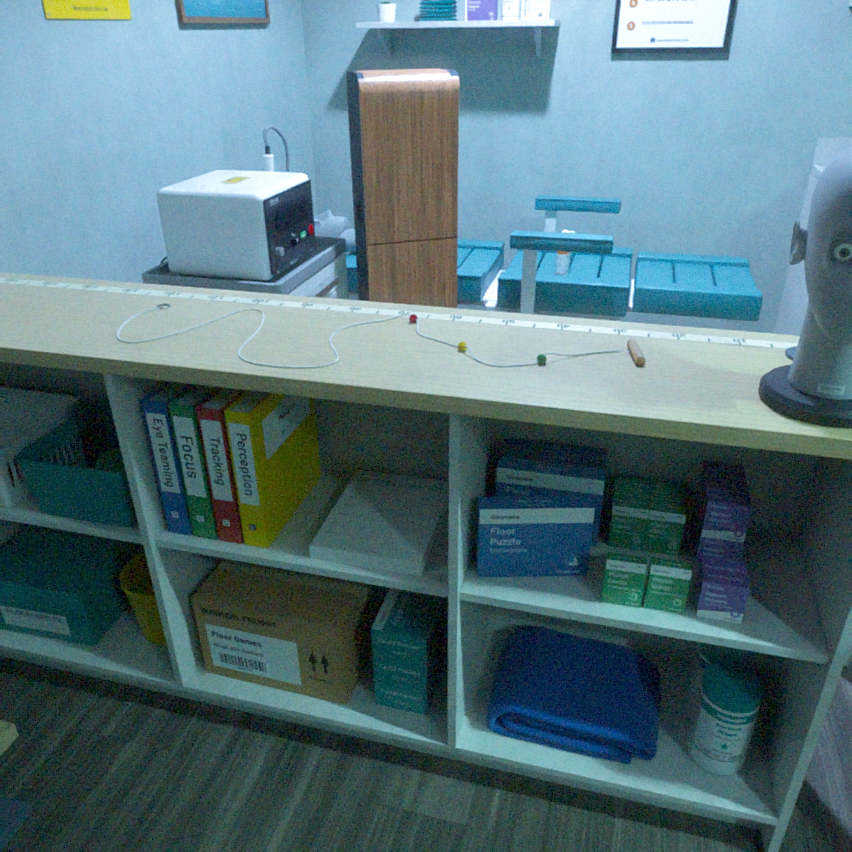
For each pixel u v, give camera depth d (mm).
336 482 1642
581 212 3298
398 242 2354
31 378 1798
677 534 1378
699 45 2882
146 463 1414
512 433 1515
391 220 2308
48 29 1887
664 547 1398
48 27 1886
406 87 2146
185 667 1642
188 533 1473
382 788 1548
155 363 1213
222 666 1650
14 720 1711
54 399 1739
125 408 1333
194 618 1655
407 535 1418
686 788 1410
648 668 1610
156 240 2419
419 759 1608
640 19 2894
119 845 1446
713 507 1294
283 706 1591
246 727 1687
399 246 2353
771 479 1412
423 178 2277
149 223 2374
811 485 1394
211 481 1393
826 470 1312
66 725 1697
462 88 3192
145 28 2246
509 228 3415
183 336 1318
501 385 1123
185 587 1603
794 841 1437
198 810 1509
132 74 2214
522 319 1374
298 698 1610
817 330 992
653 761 1462
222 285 2016
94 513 1499
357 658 1626
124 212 2251
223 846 1441
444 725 1543
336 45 3248
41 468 1472
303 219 2182
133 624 1816
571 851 1425
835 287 913
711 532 1318
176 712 1726
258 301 1481
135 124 2253
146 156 2321
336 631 1493
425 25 2933
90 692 1781
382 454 1625
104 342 1297
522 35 3038
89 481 1453
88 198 2095
